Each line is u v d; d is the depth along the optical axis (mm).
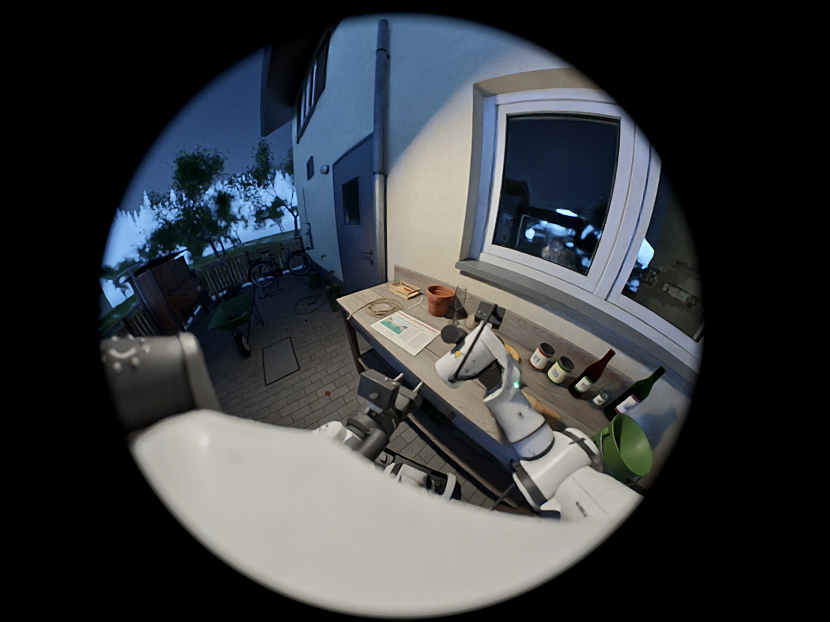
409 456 901
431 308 870
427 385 528
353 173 1165
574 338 482
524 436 166
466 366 243
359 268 1744
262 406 1069
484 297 800
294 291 3130
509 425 186
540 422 167
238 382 1208
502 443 335
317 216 2433
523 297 633
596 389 395
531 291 570
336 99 850
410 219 973
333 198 1710
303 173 2409
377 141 734
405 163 788
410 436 1029
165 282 1037
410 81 412
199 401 52
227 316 1579
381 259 1260
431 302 842
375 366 1296
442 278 976
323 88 833
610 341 348
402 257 1184
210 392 63
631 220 206
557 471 106
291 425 995
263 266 3507
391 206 1048
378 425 245
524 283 614
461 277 867
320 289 3191
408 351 654
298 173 2722
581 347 460
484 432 378
